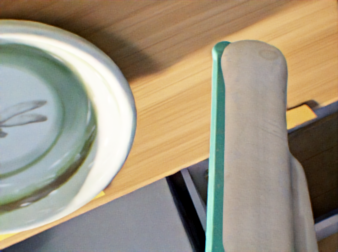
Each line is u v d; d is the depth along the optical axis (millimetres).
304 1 224
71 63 202
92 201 277
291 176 99
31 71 203
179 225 1508
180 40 223
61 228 1612
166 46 223
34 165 236
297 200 98
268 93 105
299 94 262
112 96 208
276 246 87
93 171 233
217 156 98
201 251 1681
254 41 112
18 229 239
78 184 237
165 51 225
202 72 238
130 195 1601
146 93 238
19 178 238
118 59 222
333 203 1907
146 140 257
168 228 1513
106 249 1535
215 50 112
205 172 1637
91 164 233
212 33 224
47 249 1589
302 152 1663
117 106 210
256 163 95
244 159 96
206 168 1626
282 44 238
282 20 228
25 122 220
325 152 1693
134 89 235
